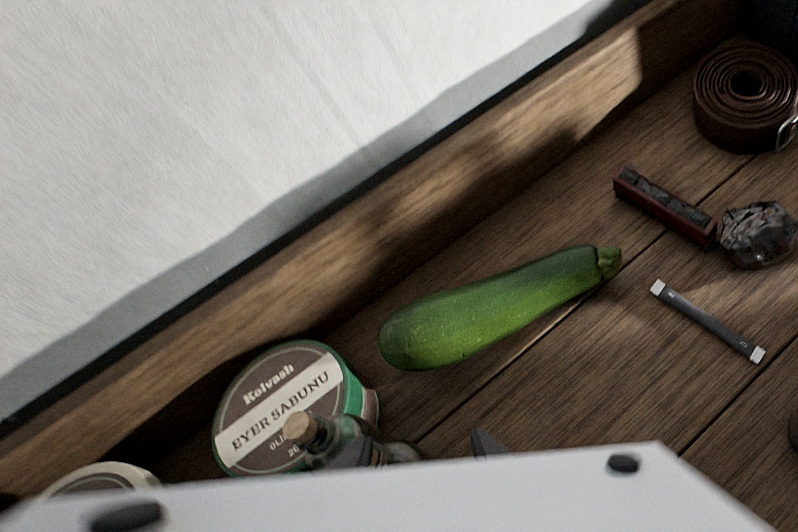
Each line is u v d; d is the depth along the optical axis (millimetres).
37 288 293
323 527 58
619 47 442
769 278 418
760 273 420
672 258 429
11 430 327
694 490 78
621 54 448
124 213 300
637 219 447
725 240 405
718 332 393
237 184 331
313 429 278
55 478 332
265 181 341
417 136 396
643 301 414
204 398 371
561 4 413
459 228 440
